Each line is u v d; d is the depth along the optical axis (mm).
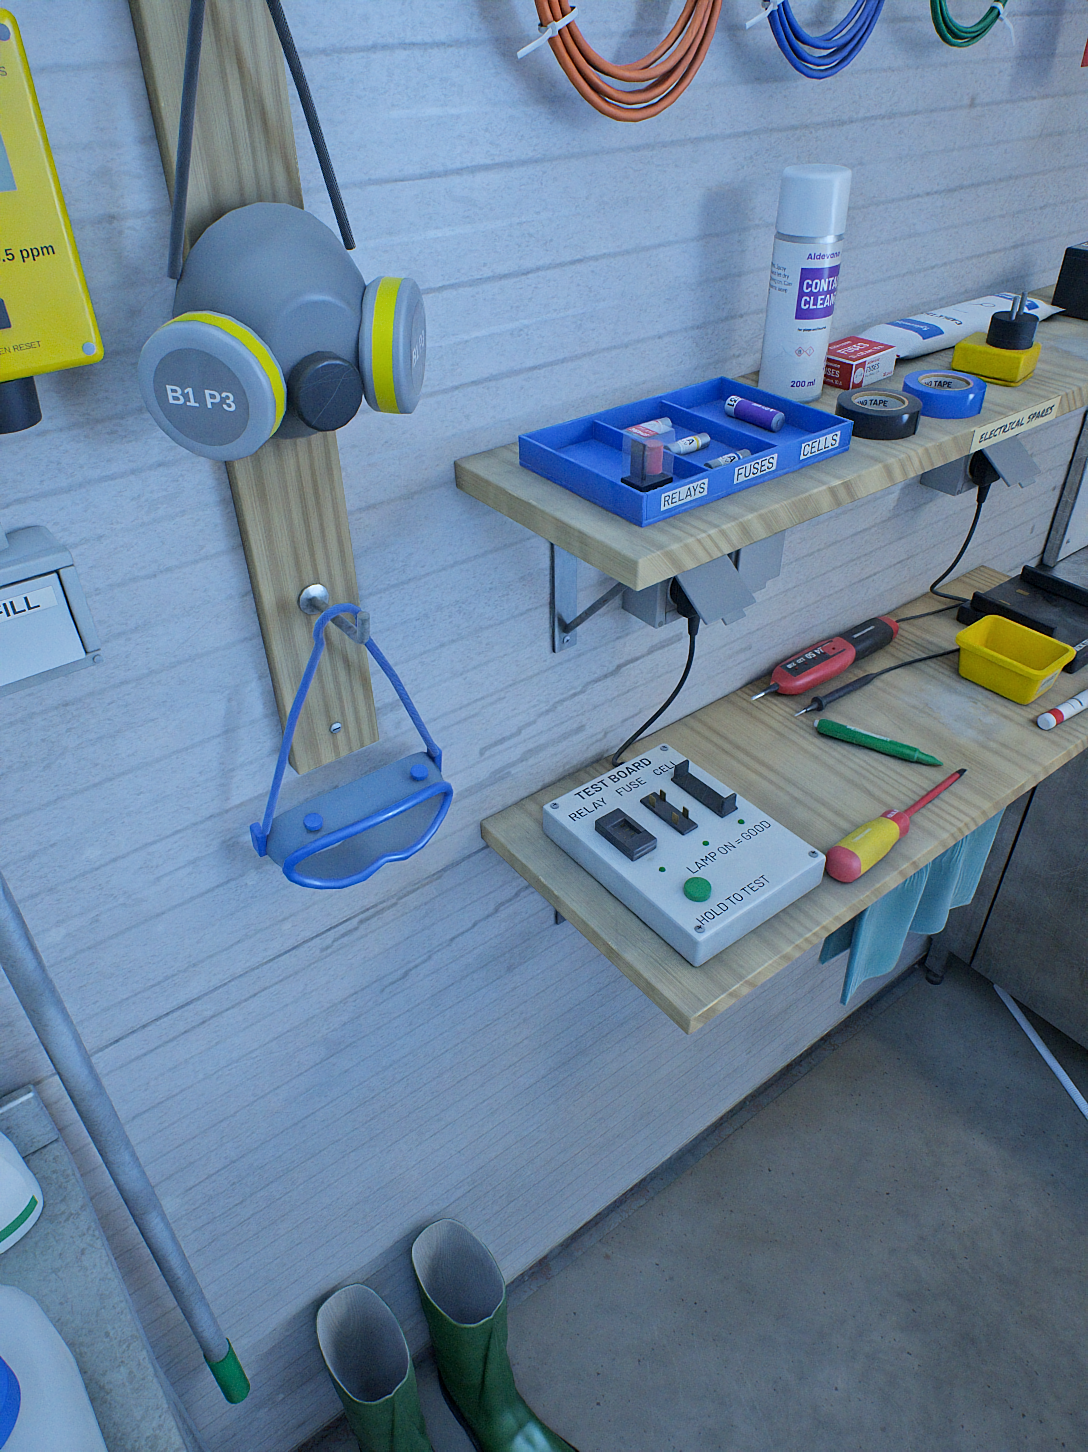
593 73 604
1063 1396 1367
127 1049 797
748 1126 1702
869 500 1077
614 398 788
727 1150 1668
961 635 1078
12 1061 733
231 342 494
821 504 679
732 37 697
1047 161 987
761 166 768
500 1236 1380
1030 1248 1529
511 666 860
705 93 705
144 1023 795
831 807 935
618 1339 1438
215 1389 1118
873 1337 1433
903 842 896
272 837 740
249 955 831
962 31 784
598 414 728
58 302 481
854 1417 1353
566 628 864
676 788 908
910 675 1107
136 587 621
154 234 534
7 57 425
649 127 690
